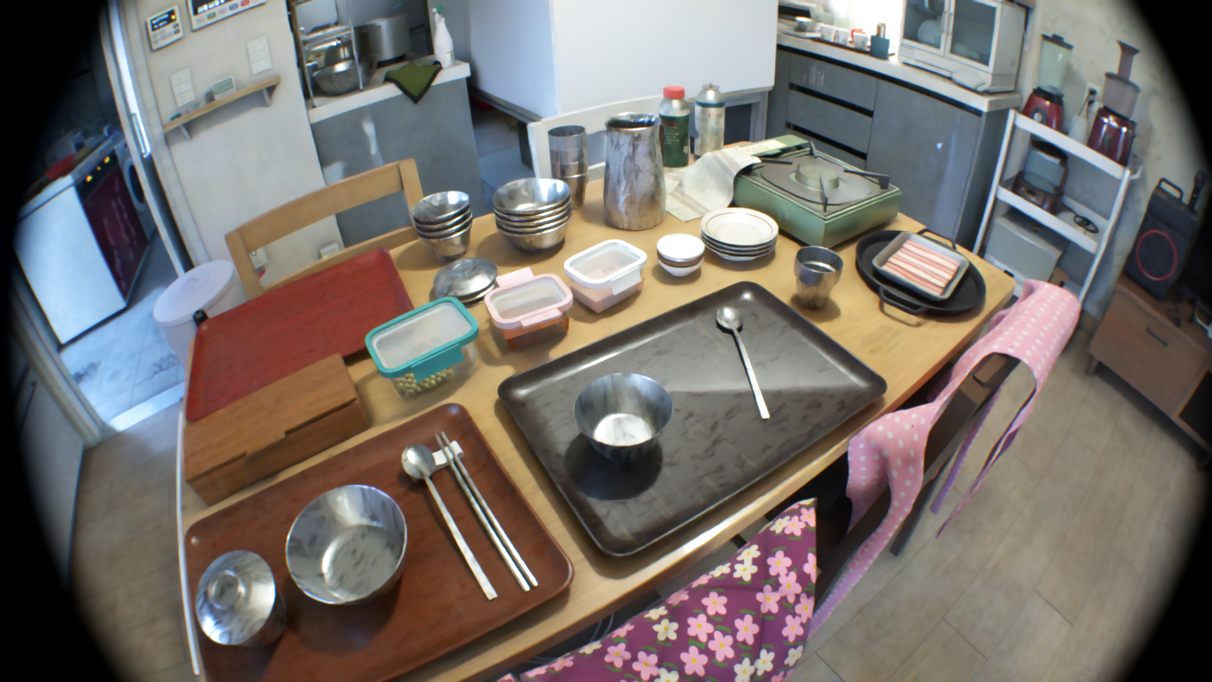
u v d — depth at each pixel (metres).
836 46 1.992
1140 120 1.235
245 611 0.360
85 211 1.806
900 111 1.875
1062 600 0.967
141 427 1.555
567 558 0.482
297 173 1.603
